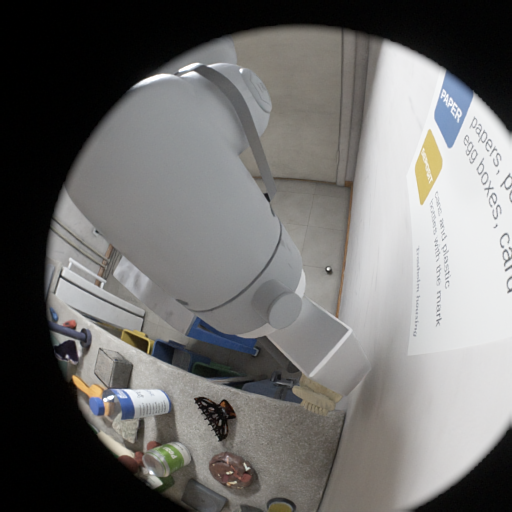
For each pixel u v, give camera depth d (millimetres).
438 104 125
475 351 85
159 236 70
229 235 87
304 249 1544
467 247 107
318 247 1543
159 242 72
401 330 214
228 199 82
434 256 156
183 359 1217
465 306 103
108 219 58
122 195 54
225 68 83
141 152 50
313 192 1725
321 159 1525
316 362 116
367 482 157
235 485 308
